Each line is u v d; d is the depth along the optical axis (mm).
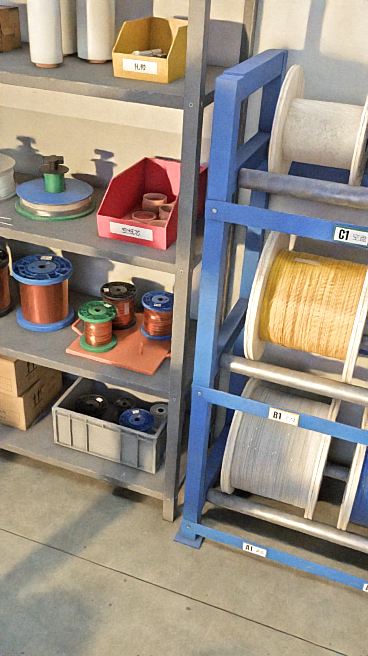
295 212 1989
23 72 1615
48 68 1679
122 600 1945
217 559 2090
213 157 1469
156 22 1760
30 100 2127
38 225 1881
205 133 1969
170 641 1842
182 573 2037
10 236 1859
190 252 1676
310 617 1931
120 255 1755
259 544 2028
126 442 2214
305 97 1816
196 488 2013
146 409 2484
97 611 1910
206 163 2015
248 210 1497
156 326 2131
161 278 2282
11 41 1869
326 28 1715
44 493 2293
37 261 2194
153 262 1728
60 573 2015
